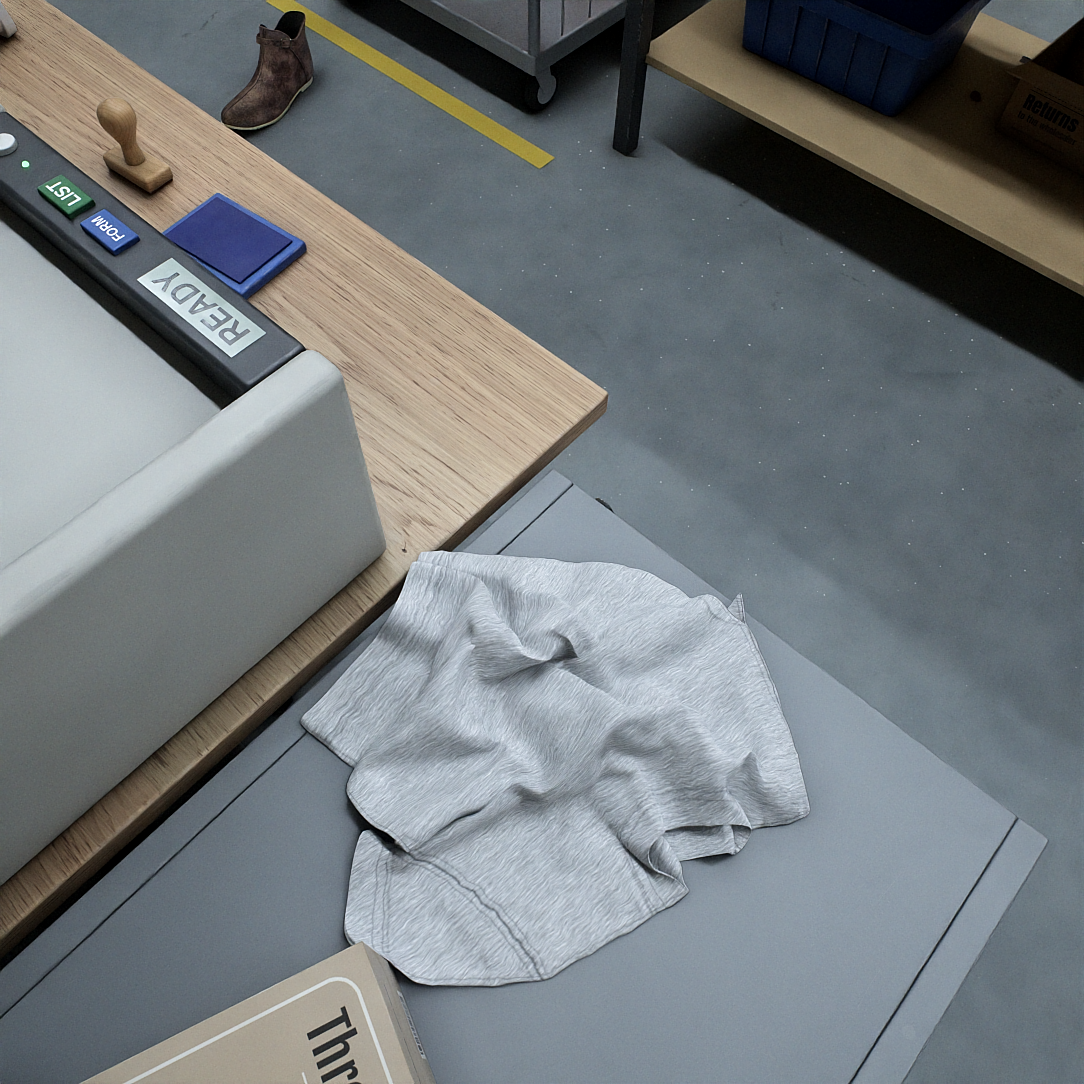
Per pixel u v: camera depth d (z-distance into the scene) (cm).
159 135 88.7
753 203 192.9
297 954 53.6
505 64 215.8
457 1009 52.3
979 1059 114.6
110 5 225.4
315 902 55.0
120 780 56.4
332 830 57.1
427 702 57.0
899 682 139.6
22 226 57.9
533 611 62.7
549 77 200.7
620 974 53.3
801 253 185.7
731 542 151.5
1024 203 161.8
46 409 50.7
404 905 54.7
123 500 44.3
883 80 168.4
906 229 189.6
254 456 47.2
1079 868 126.3
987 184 164.1
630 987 53.0
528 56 190.6
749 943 54.2
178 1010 52.0
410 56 216.8
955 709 137.5
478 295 178.5
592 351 171.8
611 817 56.7
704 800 55.6
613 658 60.2
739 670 61.3
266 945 53.8
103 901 54.9
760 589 147.2
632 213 190.8
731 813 55.7
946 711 137.4
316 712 60.4
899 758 60.0
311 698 61.4
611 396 166.5
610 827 56.9
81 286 55.4
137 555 45.0
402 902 54.8
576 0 200.3
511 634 58.8
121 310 54.5
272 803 57.9
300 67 205.0
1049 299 180.2
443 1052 51.2
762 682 60.9
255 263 78.4
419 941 53.8
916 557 150.6
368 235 82.2
